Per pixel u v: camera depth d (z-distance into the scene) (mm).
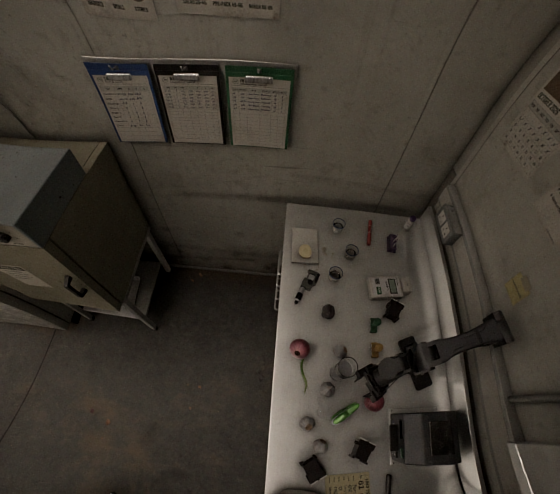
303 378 941
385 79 830
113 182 1156
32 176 770
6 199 717
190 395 1656
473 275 897
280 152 1138
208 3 658
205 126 1007
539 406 608
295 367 961
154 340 1803
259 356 1826
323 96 907
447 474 805
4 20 721
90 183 992
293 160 1172
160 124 994
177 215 1539
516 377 686
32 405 1500
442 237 1048
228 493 1396
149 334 1819
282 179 1273
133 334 1804
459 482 775
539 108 673
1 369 1581
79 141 1052
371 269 1182
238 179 1284
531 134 696
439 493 776
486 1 623
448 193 1089
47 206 786
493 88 802
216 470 1452
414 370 693
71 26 714
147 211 1514
